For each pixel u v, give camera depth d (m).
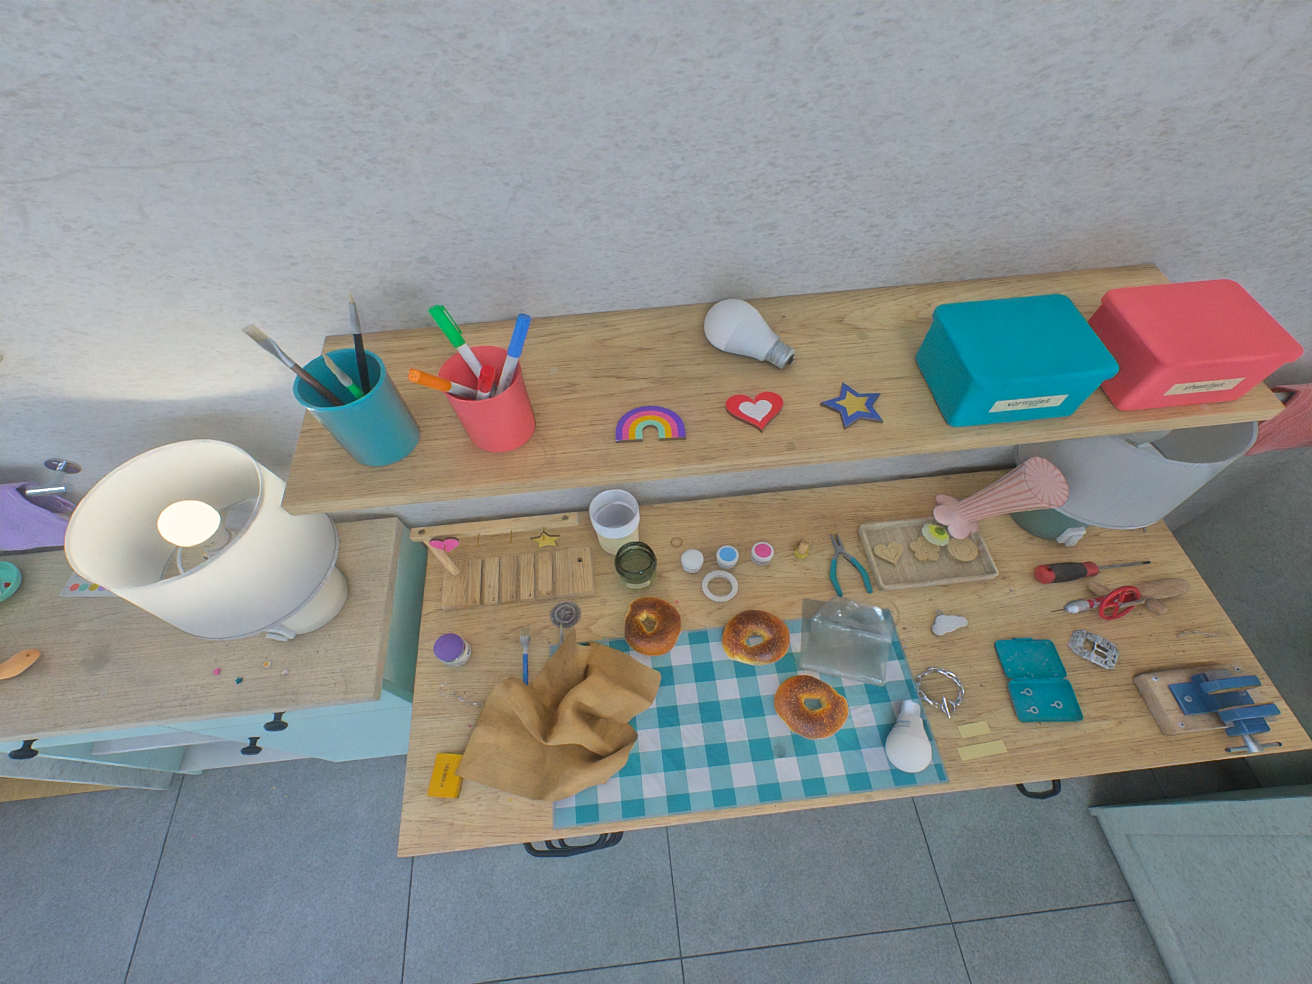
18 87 0.471
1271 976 1.053
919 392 0.648
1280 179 0.668
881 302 0.728
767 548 1.047
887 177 0.616
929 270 0.730
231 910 1.414
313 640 0.959
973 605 1.015
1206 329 0.584
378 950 1.366
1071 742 0.895
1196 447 0.918
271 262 0.627
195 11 0.442
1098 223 0.695
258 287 0.652
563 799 0.868
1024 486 0.863
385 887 1.431
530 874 1.439
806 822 1.484
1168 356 0.566
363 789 1.549
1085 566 1.024
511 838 0.844
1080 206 0.672
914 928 1.366
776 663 0.968
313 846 1.481
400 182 0.568
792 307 0.727
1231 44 0.538
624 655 0.972
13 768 1.196
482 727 0.889
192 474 0.829
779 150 0.579
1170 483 0.815
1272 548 1.358
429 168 0.559
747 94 0.532
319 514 0.862
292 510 0.596
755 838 1.468
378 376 0.590
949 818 1.482
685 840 1.470
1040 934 1.353
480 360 0.591
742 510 1.128
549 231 0.630
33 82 0.469
